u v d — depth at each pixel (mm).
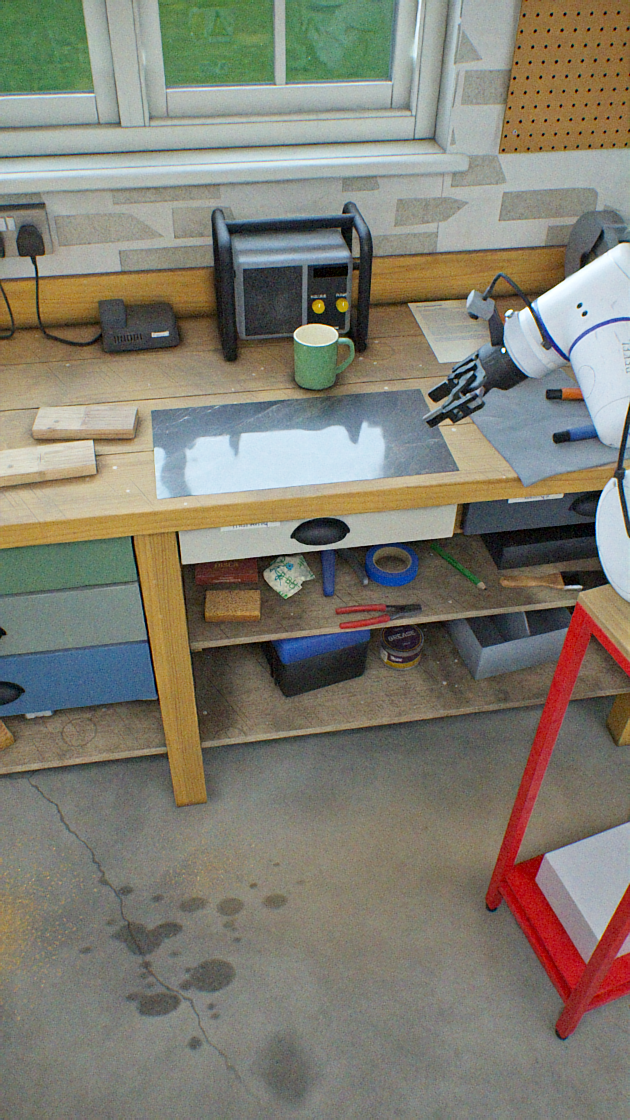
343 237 1760
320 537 1490
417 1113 1558
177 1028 1658
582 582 1835
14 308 1772
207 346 1758
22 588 1490
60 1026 1658
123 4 1548
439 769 2087
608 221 1694
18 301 1764
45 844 1934
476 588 1843
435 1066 1614
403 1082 1594
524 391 1643
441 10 1635
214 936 1787
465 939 1788
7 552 1434
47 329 1803
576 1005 1542
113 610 1559
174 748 1854
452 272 1875
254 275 1624
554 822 1986
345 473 1451
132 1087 1584
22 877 1877
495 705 1956
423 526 1546
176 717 1787
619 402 1093
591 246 1736
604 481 1490
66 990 1707
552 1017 1679
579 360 1152
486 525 1569
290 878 1881
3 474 1408
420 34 1657
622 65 1654
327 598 1817
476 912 1830
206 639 1730
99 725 1902
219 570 1840
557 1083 1596
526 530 1977
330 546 1541
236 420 1562
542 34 1595
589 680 2008
